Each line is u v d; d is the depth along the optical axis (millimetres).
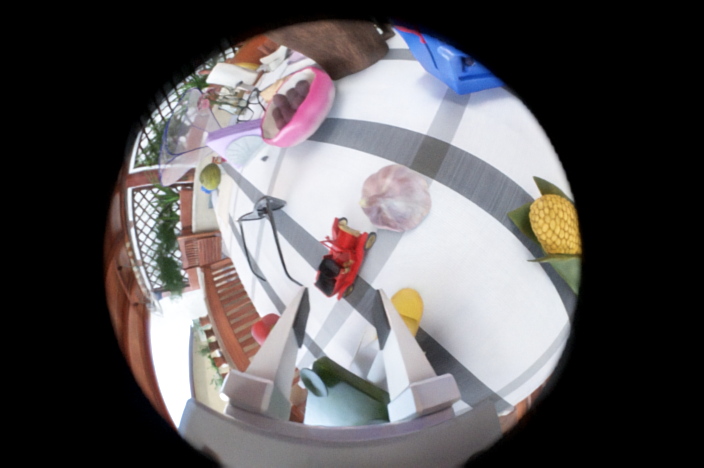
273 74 239
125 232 486
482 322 95
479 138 72
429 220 117
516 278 74
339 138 155
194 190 978
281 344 54
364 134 136
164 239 939
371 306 166
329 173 173
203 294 1663
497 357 82
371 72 104
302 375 107
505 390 66
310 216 202
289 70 192
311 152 185
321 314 219
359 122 135
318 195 188
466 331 105
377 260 154
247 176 333
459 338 109
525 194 59
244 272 411
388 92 105
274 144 155
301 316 75
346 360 204
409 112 101
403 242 135
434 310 124
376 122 124
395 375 52
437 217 112
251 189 318
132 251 655
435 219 114
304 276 228
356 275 172
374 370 138
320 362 105
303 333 79
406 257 135
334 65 101
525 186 57
